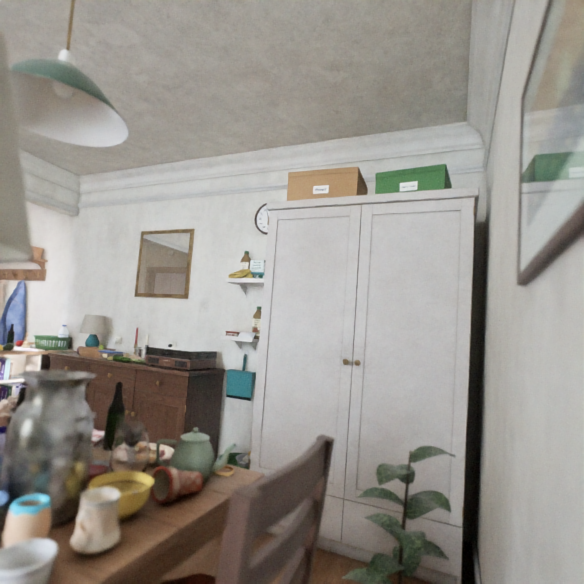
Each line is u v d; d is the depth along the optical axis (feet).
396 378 6.804
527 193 2.650
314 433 7.289
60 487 2.614
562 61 1.833
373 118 8.393
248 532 1.789
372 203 7.306
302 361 7.539
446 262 6.675
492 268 5.895
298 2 5.600
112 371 10.025
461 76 6.873
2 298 14.241
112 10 6.011
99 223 13.010
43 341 12.421
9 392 11.031
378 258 7.158
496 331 4.918
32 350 11.440
